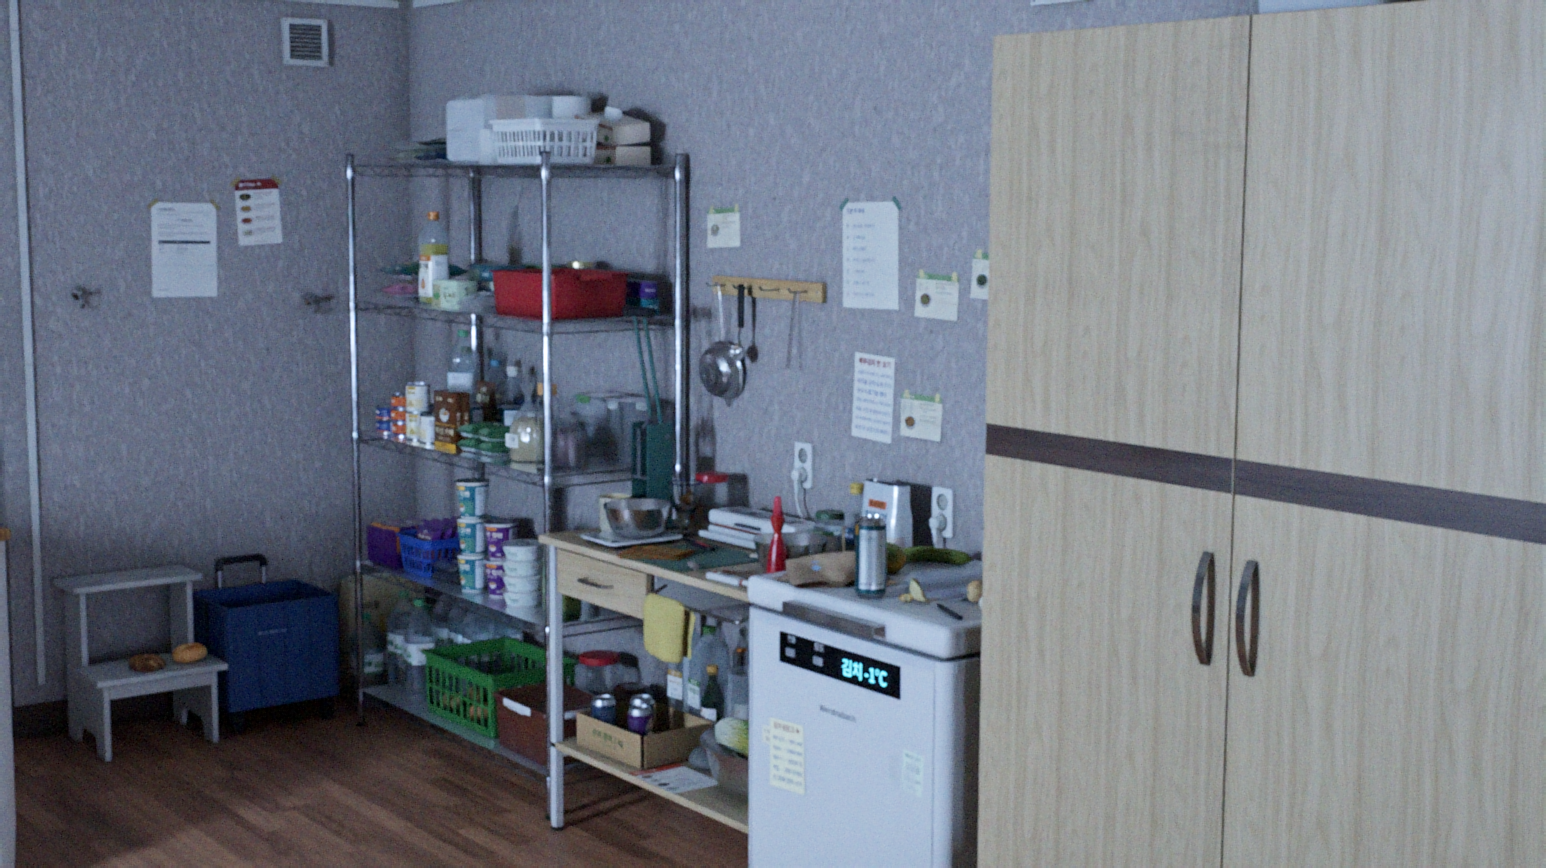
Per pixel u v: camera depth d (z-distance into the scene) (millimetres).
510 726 5679
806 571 4355
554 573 5290
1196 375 3365
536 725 5551
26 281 6115
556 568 5292
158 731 6327
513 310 5540
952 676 3917
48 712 6293
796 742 4302
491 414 6119
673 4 5538
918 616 4000
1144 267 3441
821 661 4203
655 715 5416
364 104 6729
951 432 4746
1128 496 3507
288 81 6561
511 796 5674
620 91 5782
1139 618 3507
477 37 6424
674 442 5686
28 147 6090
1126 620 3532
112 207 6259
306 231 6651
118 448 6348
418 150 6129
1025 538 3721
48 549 6249
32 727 6268
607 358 5939
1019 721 3769
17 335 6127
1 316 6093
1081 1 4309
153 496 6432
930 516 4827
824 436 5135
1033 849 3764
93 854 5181
